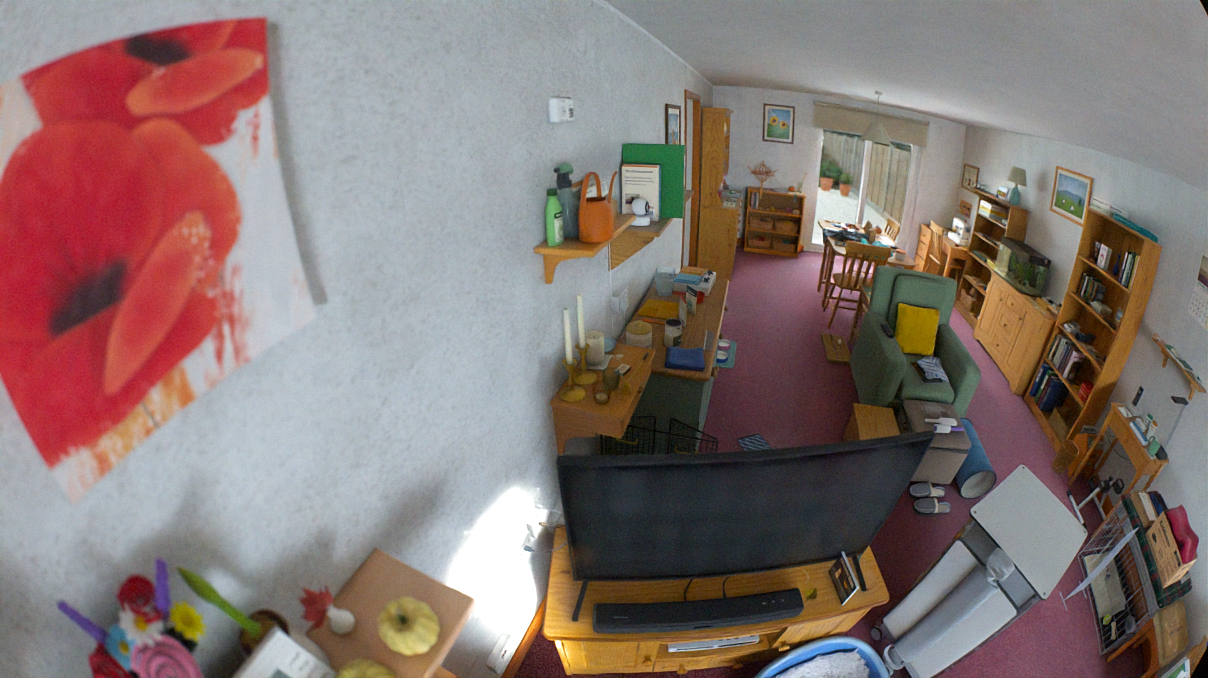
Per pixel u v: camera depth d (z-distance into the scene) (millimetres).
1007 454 1960
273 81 365
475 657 1034
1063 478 1589
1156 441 712
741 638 1184
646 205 1609
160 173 243
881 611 1350
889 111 4272
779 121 4945
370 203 581
